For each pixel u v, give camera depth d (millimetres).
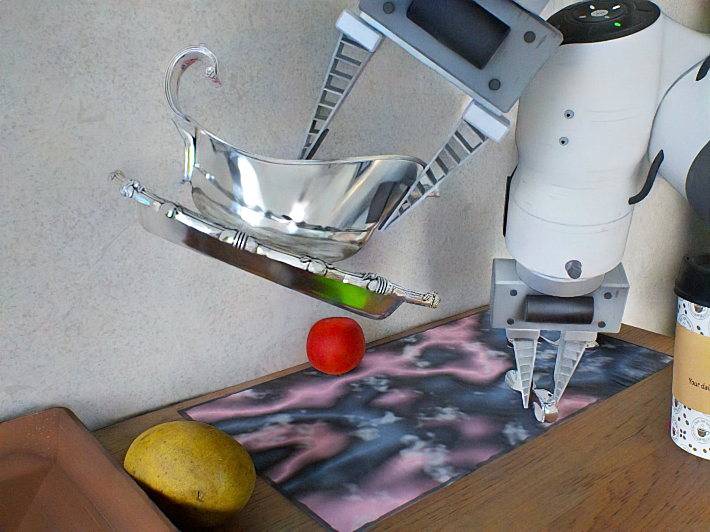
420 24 370
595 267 490
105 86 560
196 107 616
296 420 614
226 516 452
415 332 829
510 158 928
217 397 656
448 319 874
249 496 463
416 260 848
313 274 392
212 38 612
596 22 416
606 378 706
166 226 411
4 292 542
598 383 694
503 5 361
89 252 580
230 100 636
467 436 590
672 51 430
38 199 545
